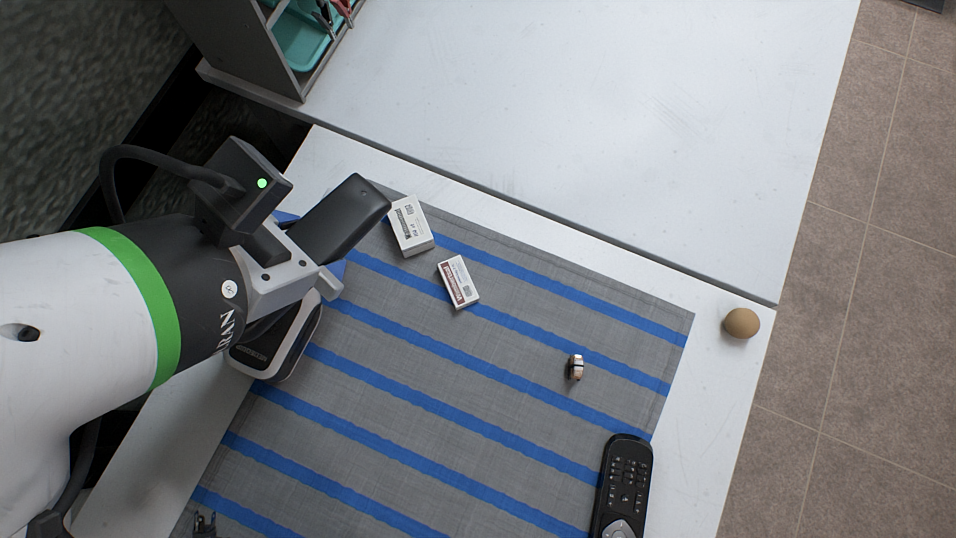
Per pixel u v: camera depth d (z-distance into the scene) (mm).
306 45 693
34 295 240
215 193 309
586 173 669
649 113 696
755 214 656
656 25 737
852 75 1578
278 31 688
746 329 580
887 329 1353
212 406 579
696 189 665
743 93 707
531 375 593
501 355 599
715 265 636
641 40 730
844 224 1437
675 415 584
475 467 564
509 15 738
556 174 668
